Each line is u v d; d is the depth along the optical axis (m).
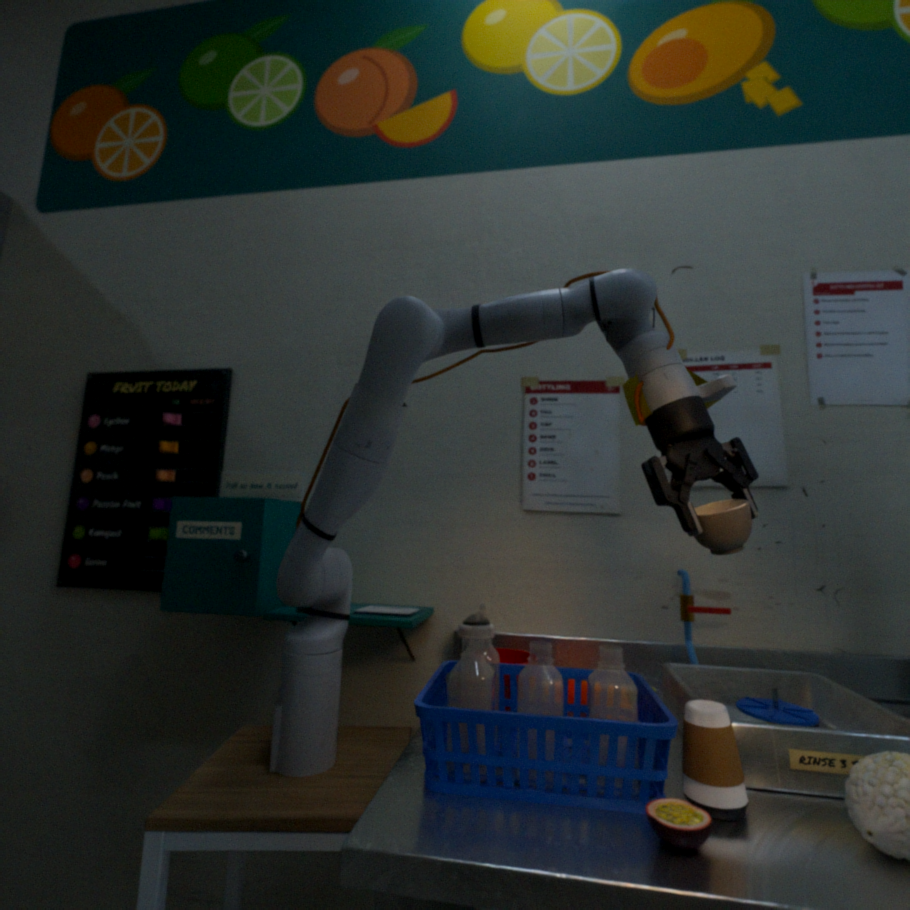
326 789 0.692
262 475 1.201
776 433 1.033
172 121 1.413
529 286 1.171
